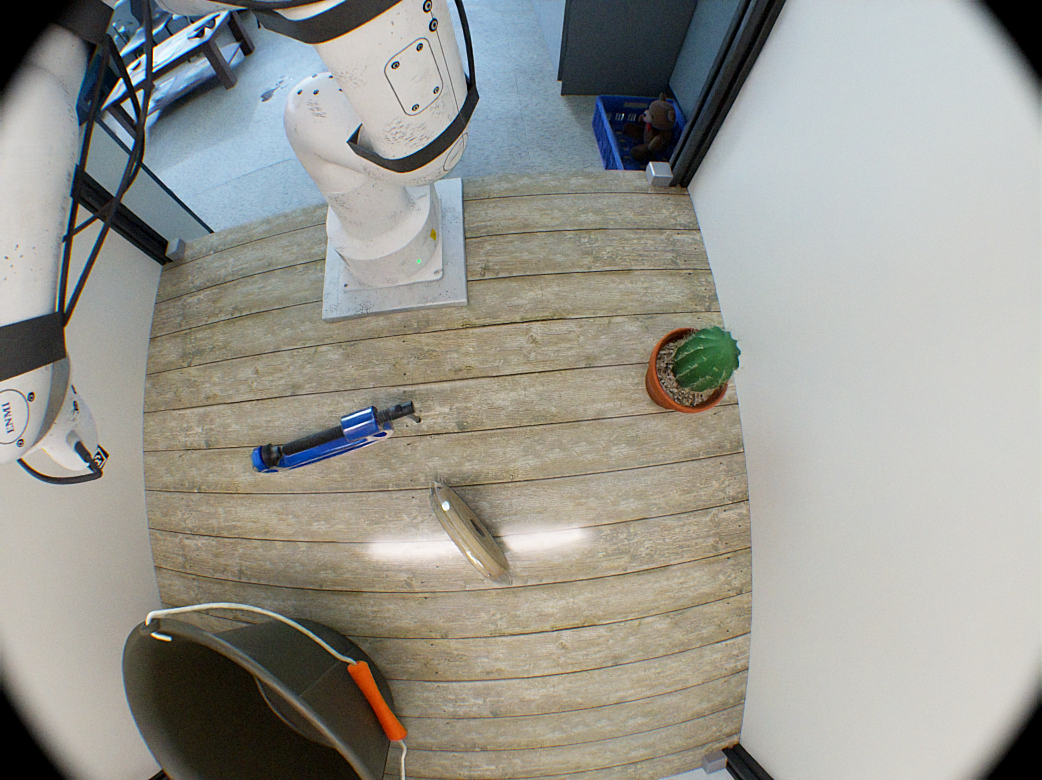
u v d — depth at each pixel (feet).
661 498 1.630
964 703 0.339
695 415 1.690
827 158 0.879
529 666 1.501
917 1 0.292
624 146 4.661
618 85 4.653
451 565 1.573
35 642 0.530
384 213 1.346
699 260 1.813
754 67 1.047
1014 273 0.353
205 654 1.114
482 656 1.506
